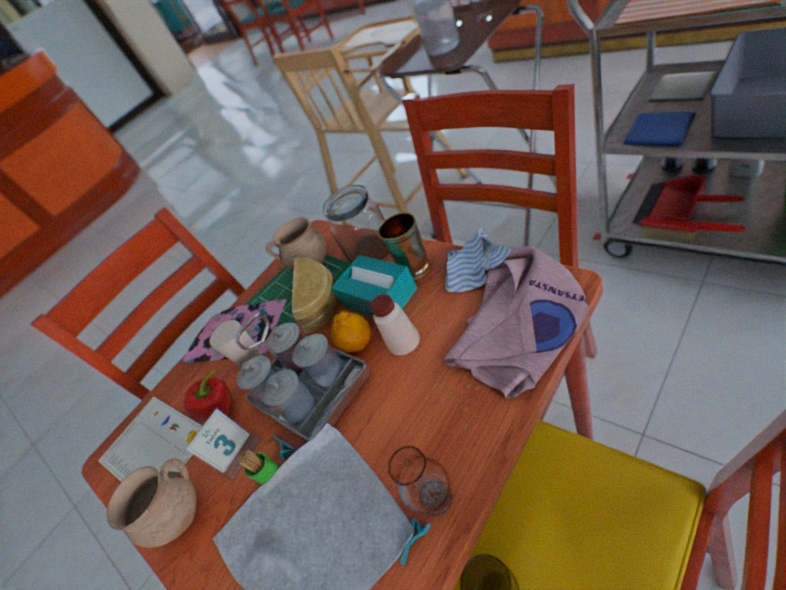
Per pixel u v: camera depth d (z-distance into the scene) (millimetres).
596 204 1938
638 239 1537
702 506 758
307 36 5207
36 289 3464
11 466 2198
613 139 1399
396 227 888
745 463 607
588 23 1131
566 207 1024
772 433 547
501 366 701
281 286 1044
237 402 860
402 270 842
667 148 1289
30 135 3515
